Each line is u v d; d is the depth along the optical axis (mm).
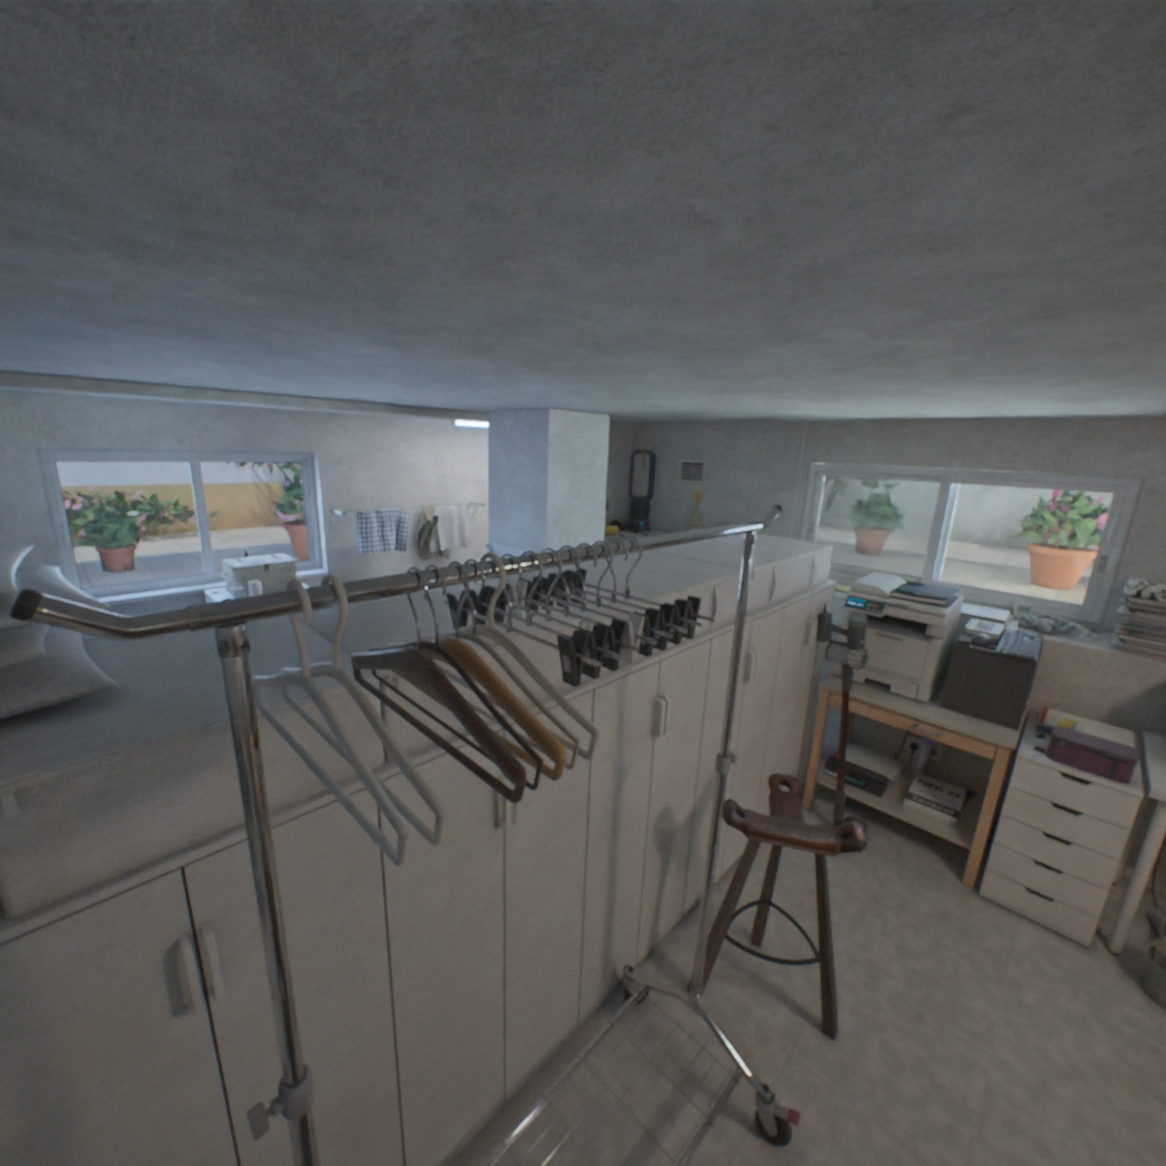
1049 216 489
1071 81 316
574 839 1468
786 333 997
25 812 649
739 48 301
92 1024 729
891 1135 1449
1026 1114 1504
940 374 1395
